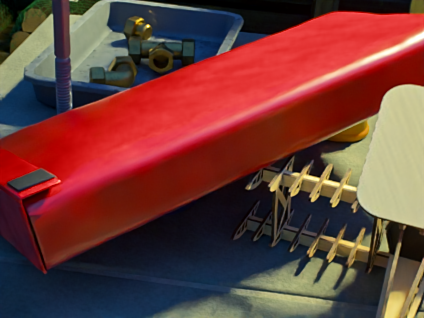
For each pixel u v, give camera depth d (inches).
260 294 17.86
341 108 18.60
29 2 115.01
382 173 14.08
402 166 14.11
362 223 20.59
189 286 17.97
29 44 30.48
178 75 21.36
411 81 19.72
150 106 18.90
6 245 18.80
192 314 17.00
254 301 17.51
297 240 19.30
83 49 29.57
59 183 15.04
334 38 21.15
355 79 18.68
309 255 18.50
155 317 16.84
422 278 16.44
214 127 16.84
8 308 16.79
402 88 15.22
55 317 16.64
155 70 28.01
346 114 18.72
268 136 17.55
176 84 20.40
